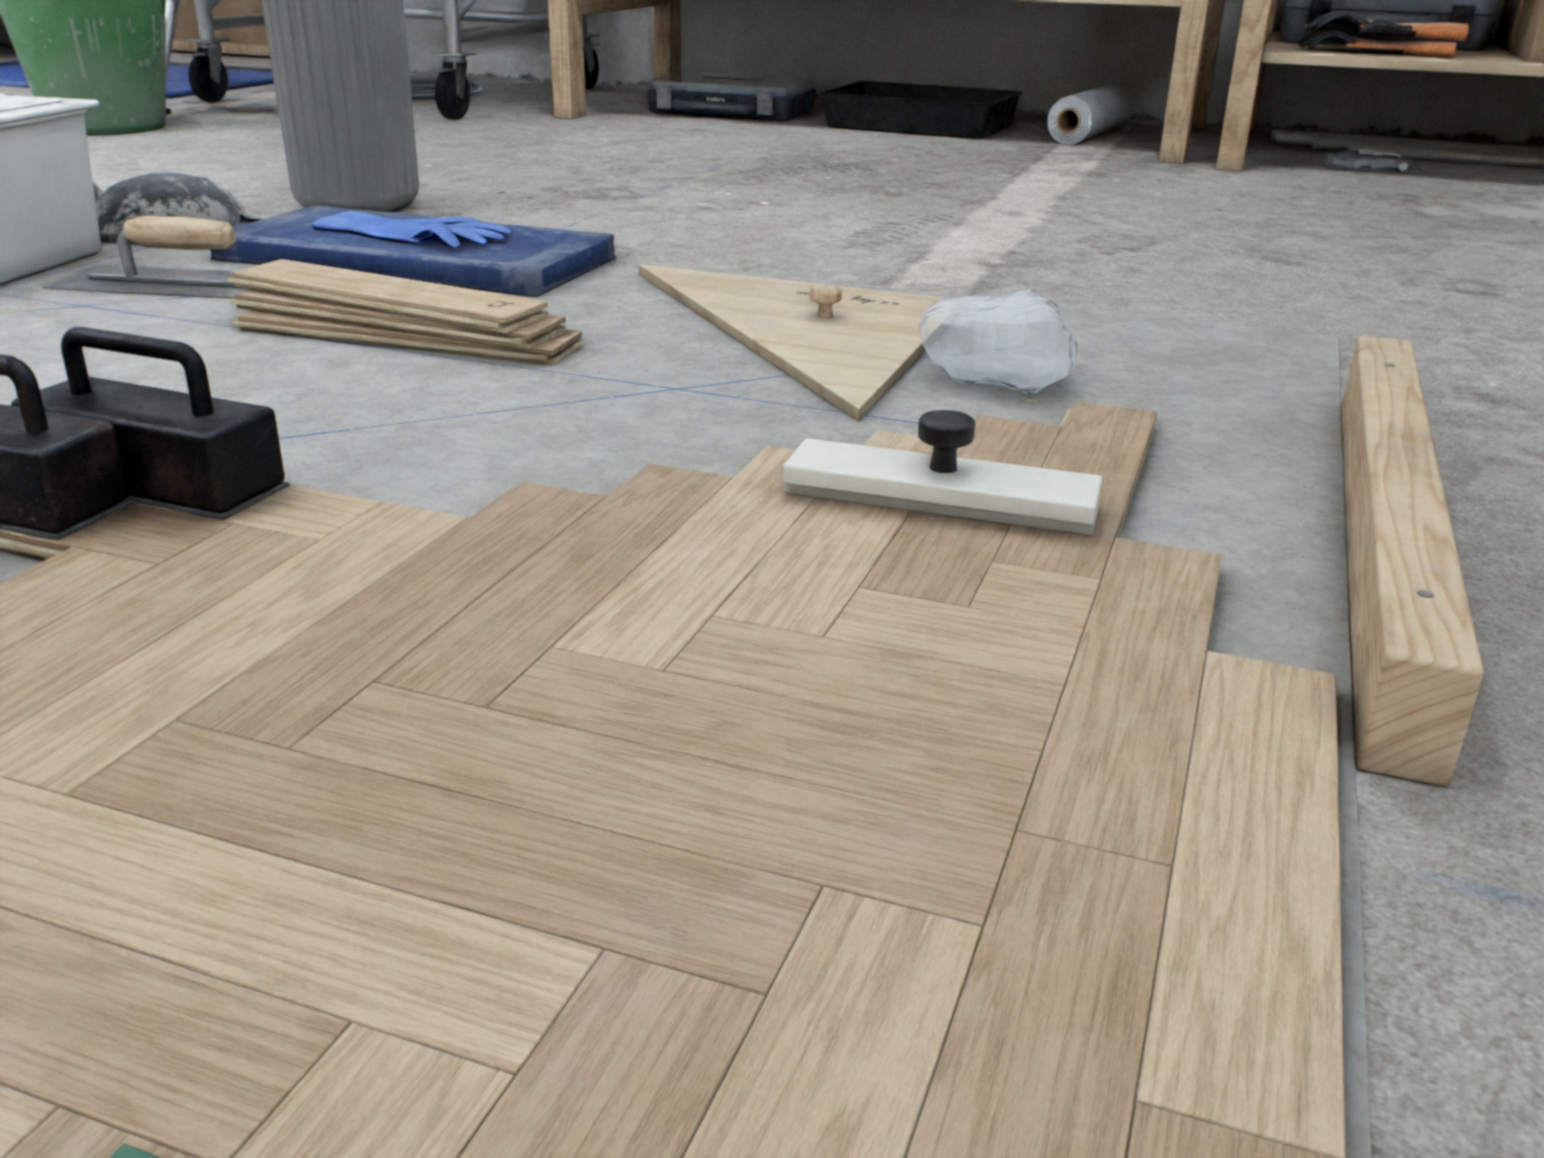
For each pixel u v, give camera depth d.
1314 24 2.302
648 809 0.619
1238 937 0.548
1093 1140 0.455
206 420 0.900
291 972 0.520
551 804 0.621
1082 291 1.578
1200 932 0.551
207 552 0.857
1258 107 2.799
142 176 1.763
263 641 0.754
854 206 2.019
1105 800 0.632
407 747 0.662
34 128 1.509
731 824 0.610
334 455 1.053
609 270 1.616
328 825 0.604
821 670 0.737
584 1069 0.479
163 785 0.629
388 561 0.850
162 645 0.748
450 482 1.008
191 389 0.899
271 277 1.376
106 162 2.244
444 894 0.563
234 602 0.796
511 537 0.886
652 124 2.769
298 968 0.522
